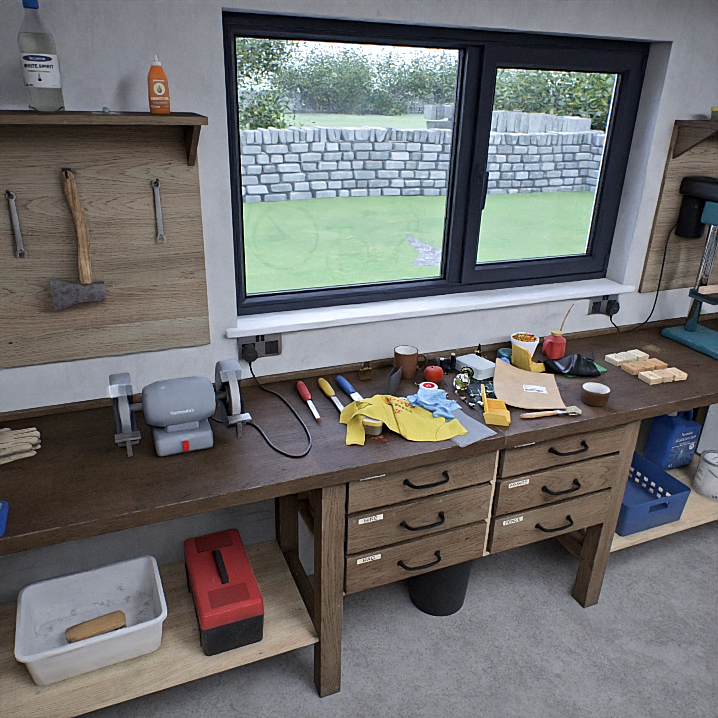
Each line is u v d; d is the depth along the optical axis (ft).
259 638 6.251
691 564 8.702
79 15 5.037
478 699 6.675
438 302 7.527
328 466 5.392
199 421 5.676
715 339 8.229
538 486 6.620
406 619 7.649
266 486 5.124
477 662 7.106
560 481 6.727
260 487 5.106
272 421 6.080
